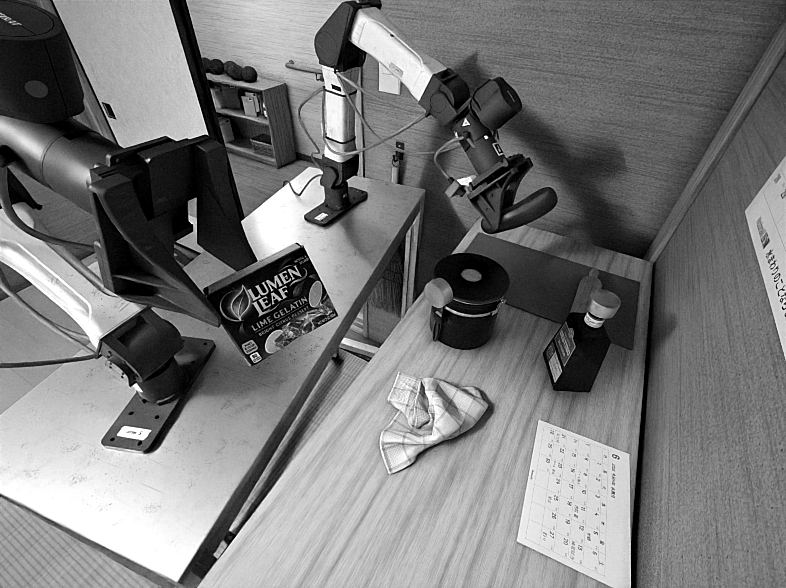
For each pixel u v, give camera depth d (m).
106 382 0.604
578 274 0.861
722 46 0.731
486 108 0.649
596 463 0.543
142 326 0.502
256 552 0.451
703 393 0.467
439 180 1.197
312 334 0.693
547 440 0.566
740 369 0.411
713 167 0.773
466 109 0.709
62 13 1.660
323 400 1.639
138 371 0.481
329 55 0.735
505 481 0.522
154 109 1.737
